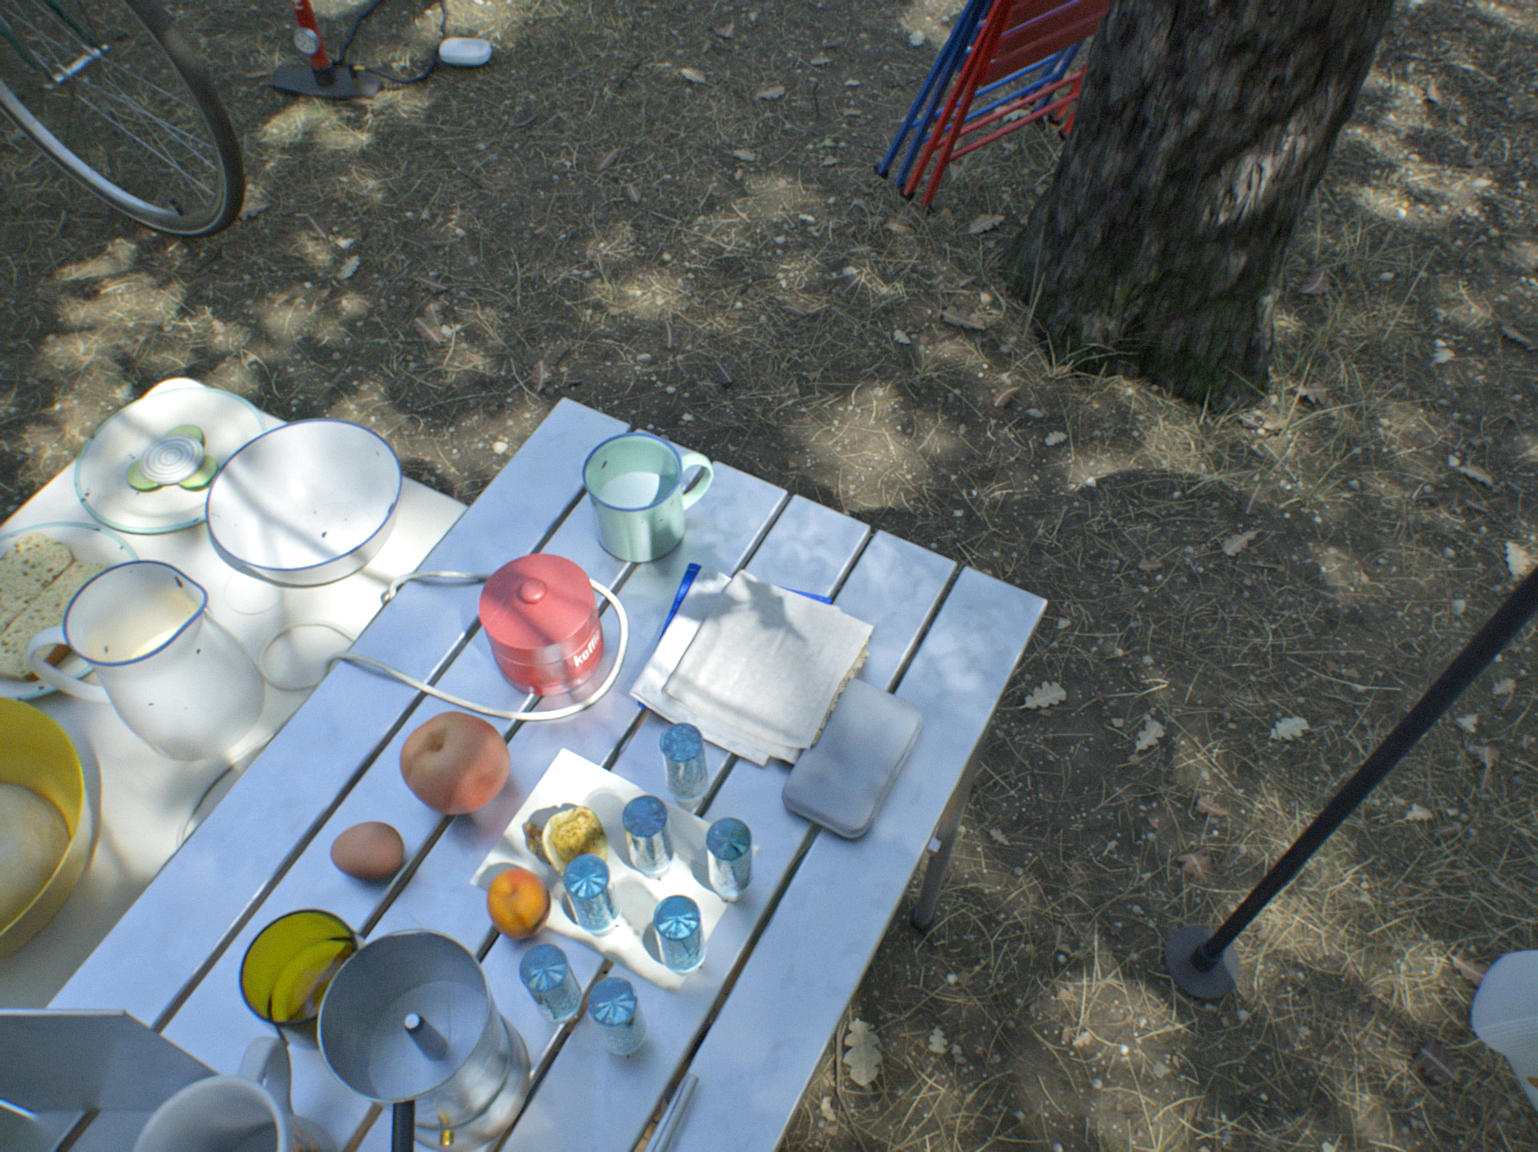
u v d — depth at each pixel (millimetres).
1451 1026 1645
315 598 1203
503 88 2789
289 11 2957
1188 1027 1644
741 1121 845
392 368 2311
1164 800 1825
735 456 2186
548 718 1015
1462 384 2288
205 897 932
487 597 992
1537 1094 1227
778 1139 839
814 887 937
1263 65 1792
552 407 2255
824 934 917
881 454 2192
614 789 981
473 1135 812
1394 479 2162
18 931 933
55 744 1032
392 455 1205
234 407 1318
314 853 952
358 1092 698
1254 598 2022
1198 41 1786
